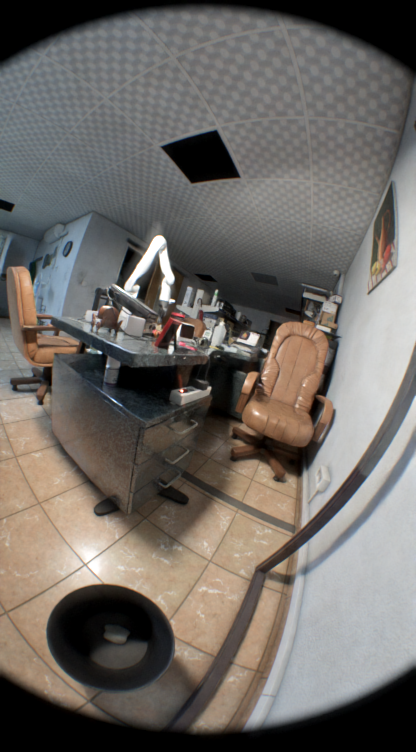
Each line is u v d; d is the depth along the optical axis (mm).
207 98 455
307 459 1339
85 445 695
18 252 3189
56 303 2598
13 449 694
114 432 585
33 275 3372
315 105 322
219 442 1529
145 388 759
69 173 1219
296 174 958
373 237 951
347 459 684
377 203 818
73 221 2482
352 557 288
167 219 2290
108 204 1977
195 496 898
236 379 1962
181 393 705
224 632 253
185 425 760
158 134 805
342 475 655
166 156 1063
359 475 361
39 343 1186
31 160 837
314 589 312
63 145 775
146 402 637
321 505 687
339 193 949
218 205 1734
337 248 1720
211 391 2098
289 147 721
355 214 1077
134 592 237
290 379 1589
